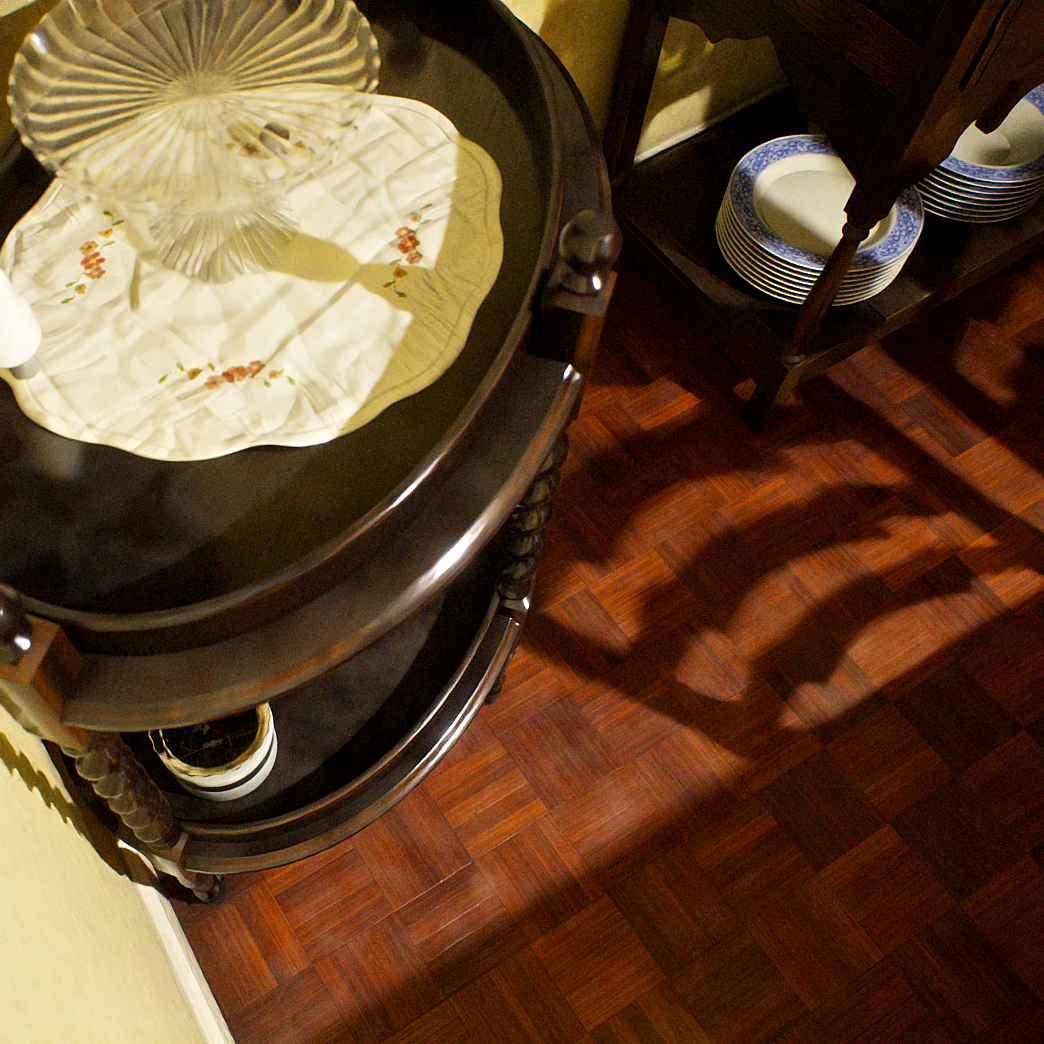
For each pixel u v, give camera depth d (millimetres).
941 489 1500
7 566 660
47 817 852
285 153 816
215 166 812
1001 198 1457
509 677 1392
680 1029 1194
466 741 1354
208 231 782
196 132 829
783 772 1323
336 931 1253
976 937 1228
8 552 665
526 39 817
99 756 737
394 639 1087
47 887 717
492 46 866
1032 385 1576
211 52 873
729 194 1461
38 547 666
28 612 610
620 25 1388
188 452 693
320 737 1042
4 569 659
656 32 1350
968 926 1234
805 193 1484
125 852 1172
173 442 697
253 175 804
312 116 834
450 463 665
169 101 848
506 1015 1206
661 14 1329
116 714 626
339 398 709
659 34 1356
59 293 759
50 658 592
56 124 821
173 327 741
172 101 848
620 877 1272
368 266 761
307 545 660
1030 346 1608
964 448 1530
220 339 735
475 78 849
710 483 1516
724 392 1587
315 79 854
